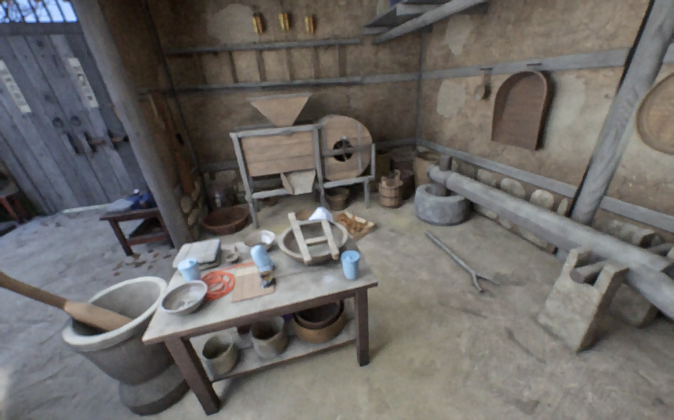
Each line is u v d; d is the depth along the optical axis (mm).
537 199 2103
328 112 3259
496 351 1389
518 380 1251
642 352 1334
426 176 3043
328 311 1484
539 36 1901
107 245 2683
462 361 1352
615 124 1551
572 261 1302
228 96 2896
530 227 1706
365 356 1329
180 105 2811
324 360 1406
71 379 1403
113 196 3659
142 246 2619
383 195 2958
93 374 1421
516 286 1800
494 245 2246
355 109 3334
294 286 1087
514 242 2267
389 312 1669
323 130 2577
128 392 1165
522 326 1515
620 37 1483
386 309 1693
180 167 2374
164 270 2232
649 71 1389
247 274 1171
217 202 3025
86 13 1595
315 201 3336
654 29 1335
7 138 3095
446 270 1996
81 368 1457
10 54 2813
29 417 1245
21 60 2853
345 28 2923
